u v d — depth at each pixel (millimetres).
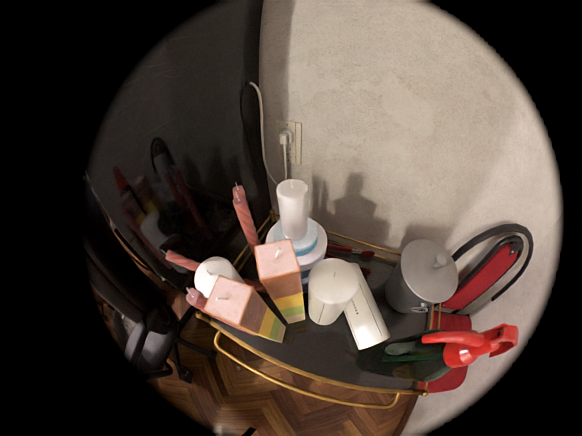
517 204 252
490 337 74
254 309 146
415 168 352
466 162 282
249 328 135
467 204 343
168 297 859
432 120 264
